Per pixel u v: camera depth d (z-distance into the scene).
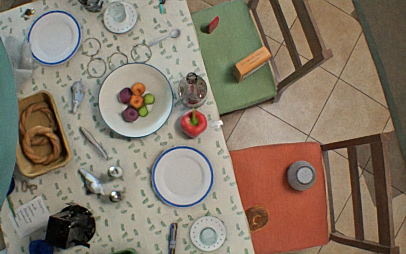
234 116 2.281
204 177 1.489
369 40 2.315
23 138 1.490
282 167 1.793
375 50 2.310
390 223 1.343
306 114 2.281
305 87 2.295
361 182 2.243
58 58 1.530
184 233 1.486
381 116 2.277
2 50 0.390
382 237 1.385
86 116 1.527
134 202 1.497
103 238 1.485
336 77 2.300
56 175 1.507
